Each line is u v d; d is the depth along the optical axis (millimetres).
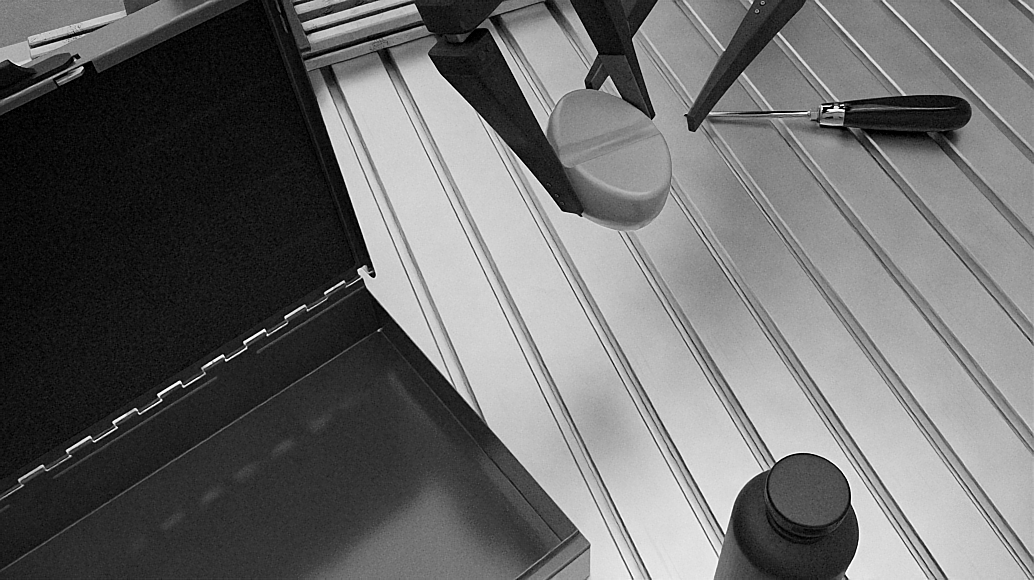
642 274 744
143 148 520
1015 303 712
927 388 676
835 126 823
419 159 825
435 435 673
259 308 628
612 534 639
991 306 712
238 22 514
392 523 637
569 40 904
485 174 811
